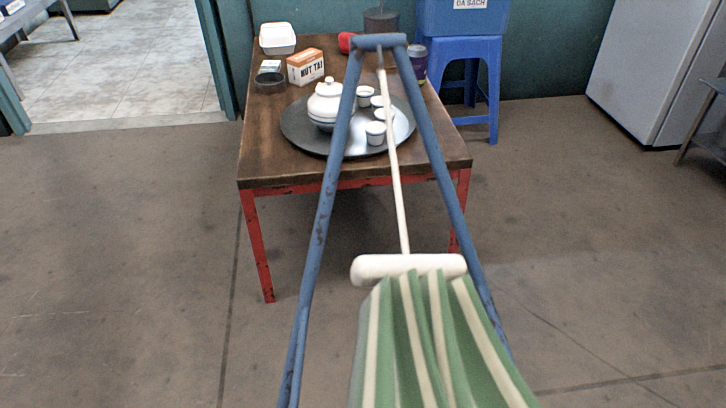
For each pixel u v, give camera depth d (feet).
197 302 4.313
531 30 6.786
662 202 5.476
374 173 3.535
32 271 4.611
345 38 5.033
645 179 5.829
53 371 3.779
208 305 4.286
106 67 8.393
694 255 4.808
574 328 4.105
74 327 4.103
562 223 5.182
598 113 7.154
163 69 8.344
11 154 6.217
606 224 5.172
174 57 8.772
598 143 6.483
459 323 2.081
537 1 6.526
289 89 4.523
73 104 7.292
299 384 2.479
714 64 5.540
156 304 4.295
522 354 3.901
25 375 3.754
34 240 4.950
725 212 5.340
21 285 4.474
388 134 2.276
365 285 2.068
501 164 6.078
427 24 5.465
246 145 3.733
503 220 5.217
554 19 6.736
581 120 6.985
